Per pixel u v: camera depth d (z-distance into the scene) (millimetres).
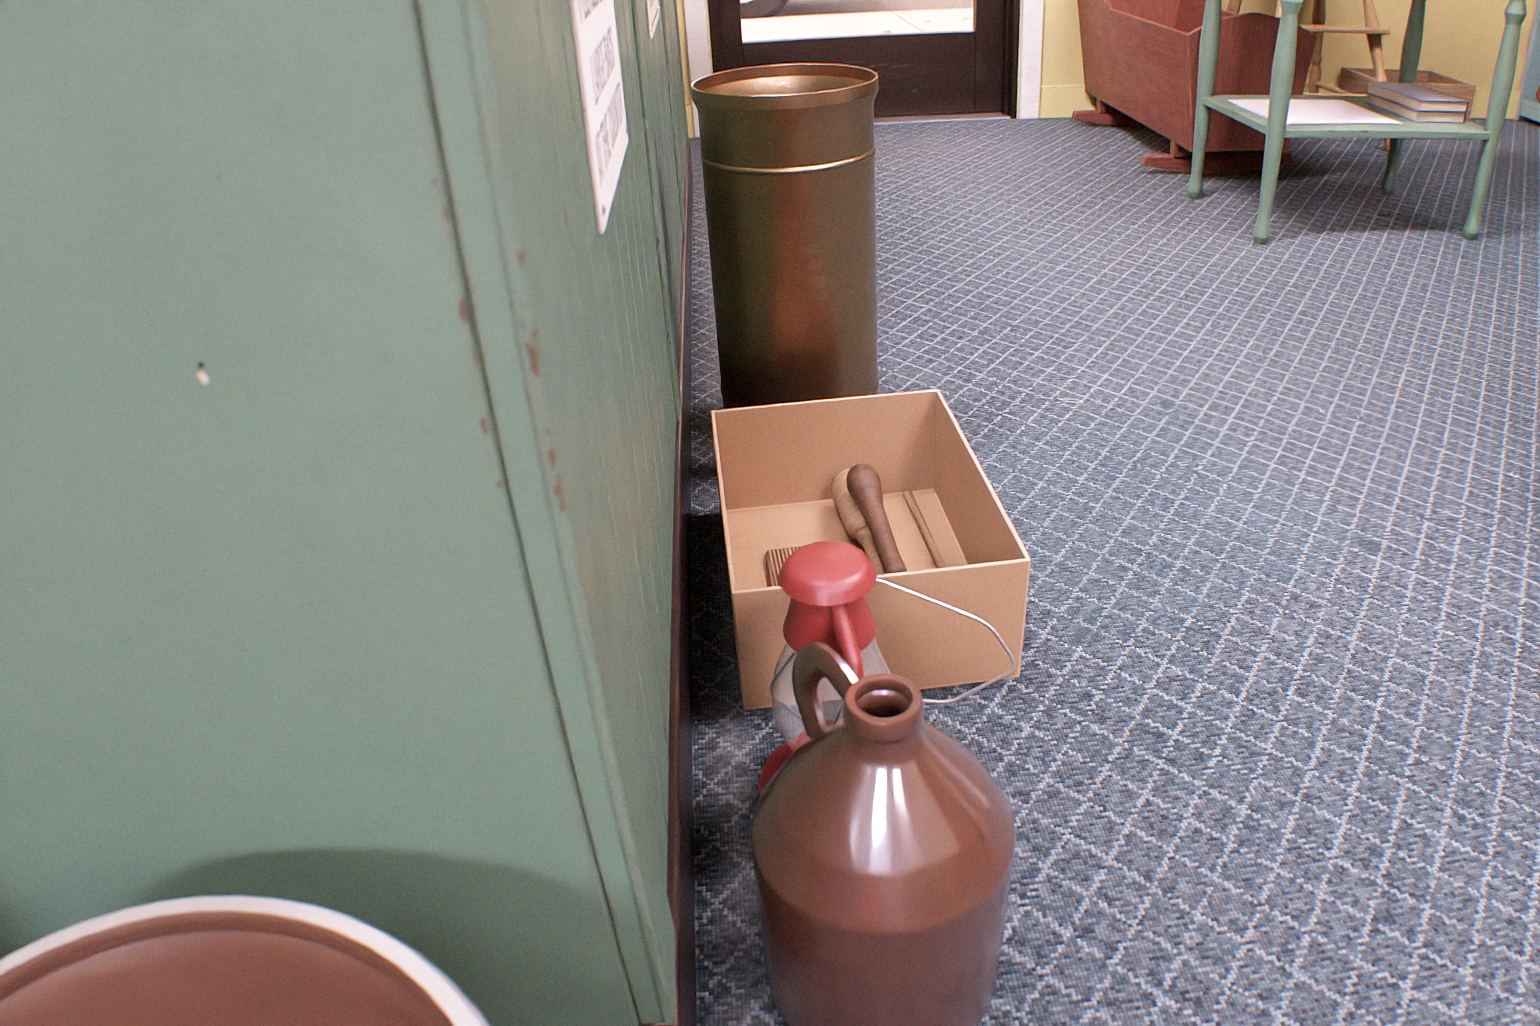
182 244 342
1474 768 872
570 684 461
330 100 322
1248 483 1302
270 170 332
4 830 487
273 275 351
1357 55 3103
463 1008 380
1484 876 773
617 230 744
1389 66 3126
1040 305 1833
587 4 612
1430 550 1157
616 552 600
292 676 445
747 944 779
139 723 454
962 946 626
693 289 1979
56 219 331
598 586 480
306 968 423
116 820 486
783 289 1236
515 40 364
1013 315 1798
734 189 1192
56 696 442
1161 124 2564
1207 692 986
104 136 319
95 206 331
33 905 519
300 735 464
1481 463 1317
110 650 430
